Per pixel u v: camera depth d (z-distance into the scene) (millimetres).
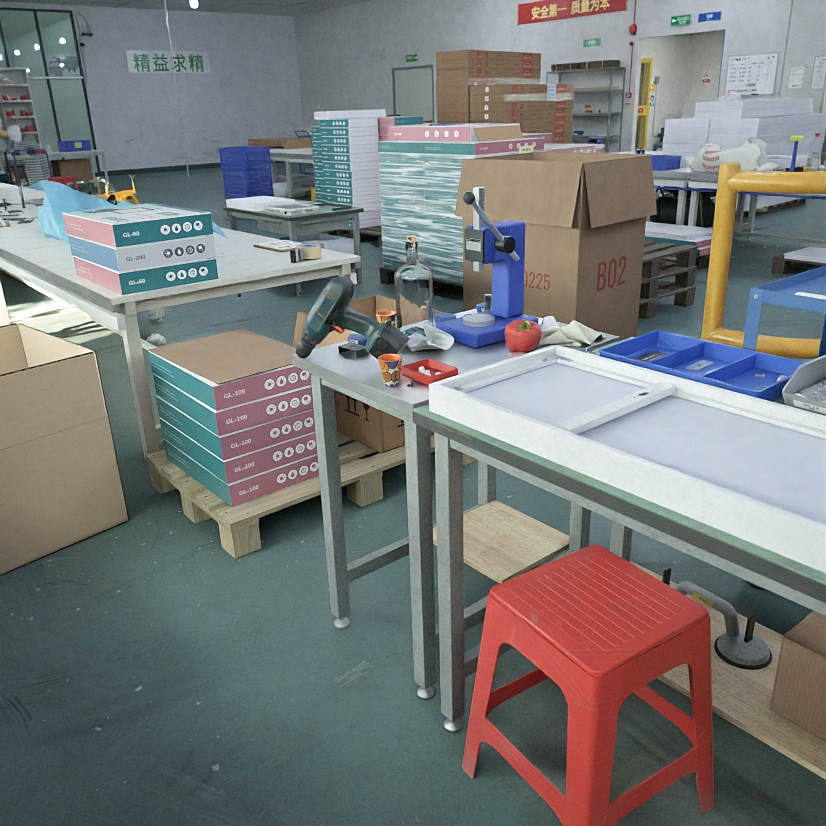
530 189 3897
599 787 1307
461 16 16031
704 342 1688
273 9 19090
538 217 3875
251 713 1807
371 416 2820
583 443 1173
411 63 17562
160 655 2012
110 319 2831
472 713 1571
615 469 1137
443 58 11224
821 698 1418
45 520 2452
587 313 4014
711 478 1107
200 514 2656
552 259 3954
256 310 5491
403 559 2403
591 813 1312
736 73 11965
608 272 4053
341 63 19546
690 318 4923
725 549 1002
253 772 1645
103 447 2545
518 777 1611
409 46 17467
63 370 2384
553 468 1212
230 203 6291
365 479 2697
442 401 1419
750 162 6261
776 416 1285
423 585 1706
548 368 1588
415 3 16966
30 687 1914
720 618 1788
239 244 3759
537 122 11543
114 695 1878
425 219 5627
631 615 1371
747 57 11774
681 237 6257
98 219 2796
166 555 2469
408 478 1628
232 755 1691
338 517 1971
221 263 3296
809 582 922
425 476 1615
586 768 1290
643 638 1311
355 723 1767
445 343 1840
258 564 2402
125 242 2723
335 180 8195
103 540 2569
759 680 1594
